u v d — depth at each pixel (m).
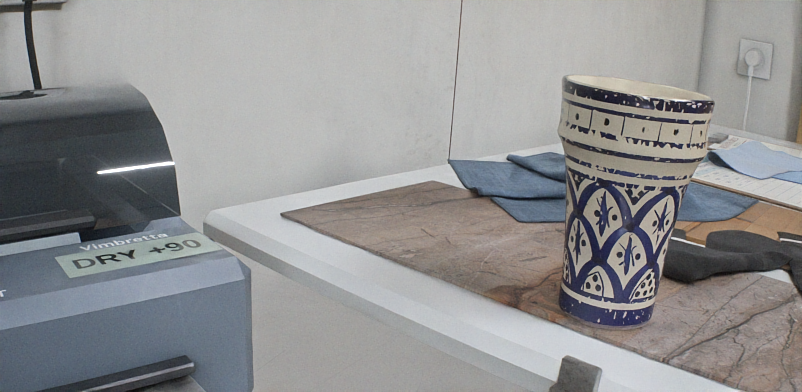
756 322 0.392
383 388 0.293
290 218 0.538
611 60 1.153
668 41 1.347
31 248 0.261
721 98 1.522
